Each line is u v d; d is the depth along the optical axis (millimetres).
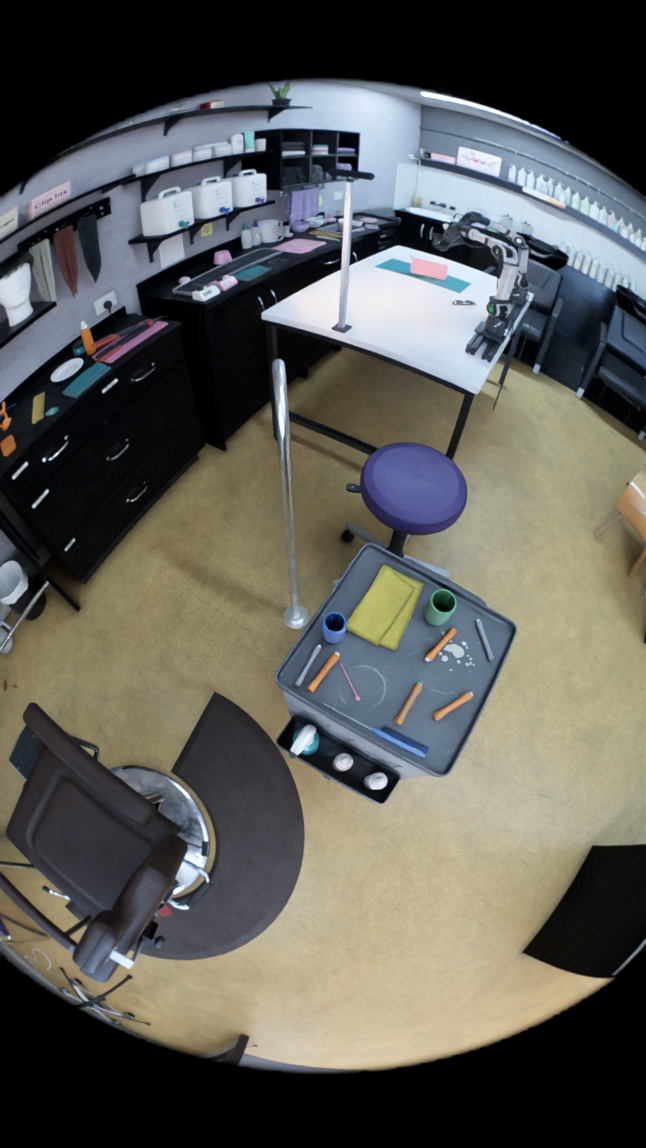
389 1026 832
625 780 1403
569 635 1749
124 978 897
